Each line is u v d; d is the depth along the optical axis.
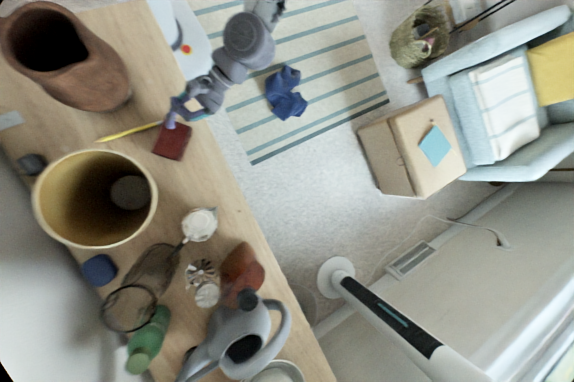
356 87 1.575
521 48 1.462
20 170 0.444
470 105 1.351
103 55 0.364
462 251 1.600
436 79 1.479
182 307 0.539
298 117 1.453
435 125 1.254
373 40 1.615
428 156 1.241
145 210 0.478
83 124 0.473
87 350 0.420
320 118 1.498
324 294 1.523
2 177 0.427
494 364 0.930
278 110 1.352
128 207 0.496
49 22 0.349
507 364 0.956
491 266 1.390
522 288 1.191
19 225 0.413
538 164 1.263
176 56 1.005
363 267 1.632
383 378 1.080
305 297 1.379
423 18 1.577
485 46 1.179
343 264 1.548
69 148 0.467
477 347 1.035
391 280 1.620
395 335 0.954
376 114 1.635
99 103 0.410
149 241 0.515
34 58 0.371
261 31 0.305
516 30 1.177
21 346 0.319
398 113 1.214
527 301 1.108
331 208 1.543
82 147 0.473
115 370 0.458
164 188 0.522
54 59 0.416
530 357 1.000
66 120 0.464
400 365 1.100
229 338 0.462
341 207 1.566
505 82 1.350
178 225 0.532
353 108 1.571
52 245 0.461
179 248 0.465
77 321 0.430
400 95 1.696
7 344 0.301
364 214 1.623
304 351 0.636
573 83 1.326
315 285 1.521
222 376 0.570
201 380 0.555
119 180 0.490
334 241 1.556
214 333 0.485
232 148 1.340
